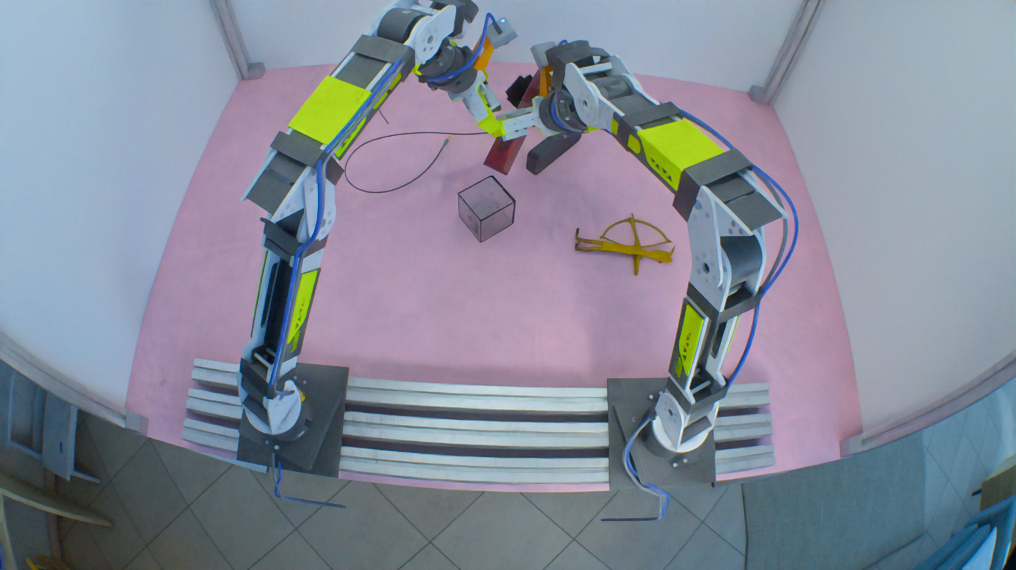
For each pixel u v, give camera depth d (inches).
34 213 18.92
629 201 40.01
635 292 36.10
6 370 36.81
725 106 46.86
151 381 30.80
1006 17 8.74
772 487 55.00
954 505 48.56
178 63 34.16
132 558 44.76
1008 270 15.21
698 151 18.17
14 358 15.88
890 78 26.83
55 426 43.64
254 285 35.19
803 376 33.07
